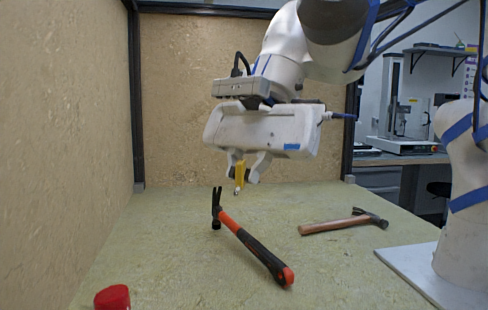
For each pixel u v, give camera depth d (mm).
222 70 1239
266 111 434
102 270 642
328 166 1415
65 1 532
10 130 365
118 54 960
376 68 2514
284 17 469
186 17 1172
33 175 422
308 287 601
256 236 832
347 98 1353
